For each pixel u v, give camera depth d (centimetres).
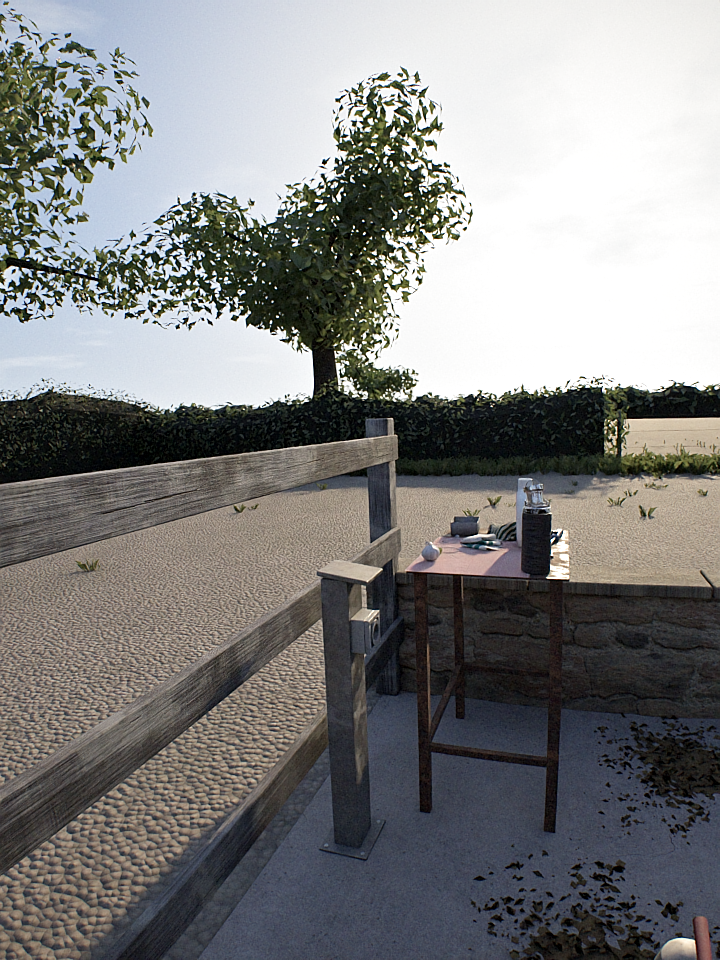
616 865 127.6
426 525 587.8
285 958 107.4
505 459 1089.4
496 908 118.3
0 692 233.8
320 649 276.1
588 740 184.3
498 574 139.4
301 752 136.2
